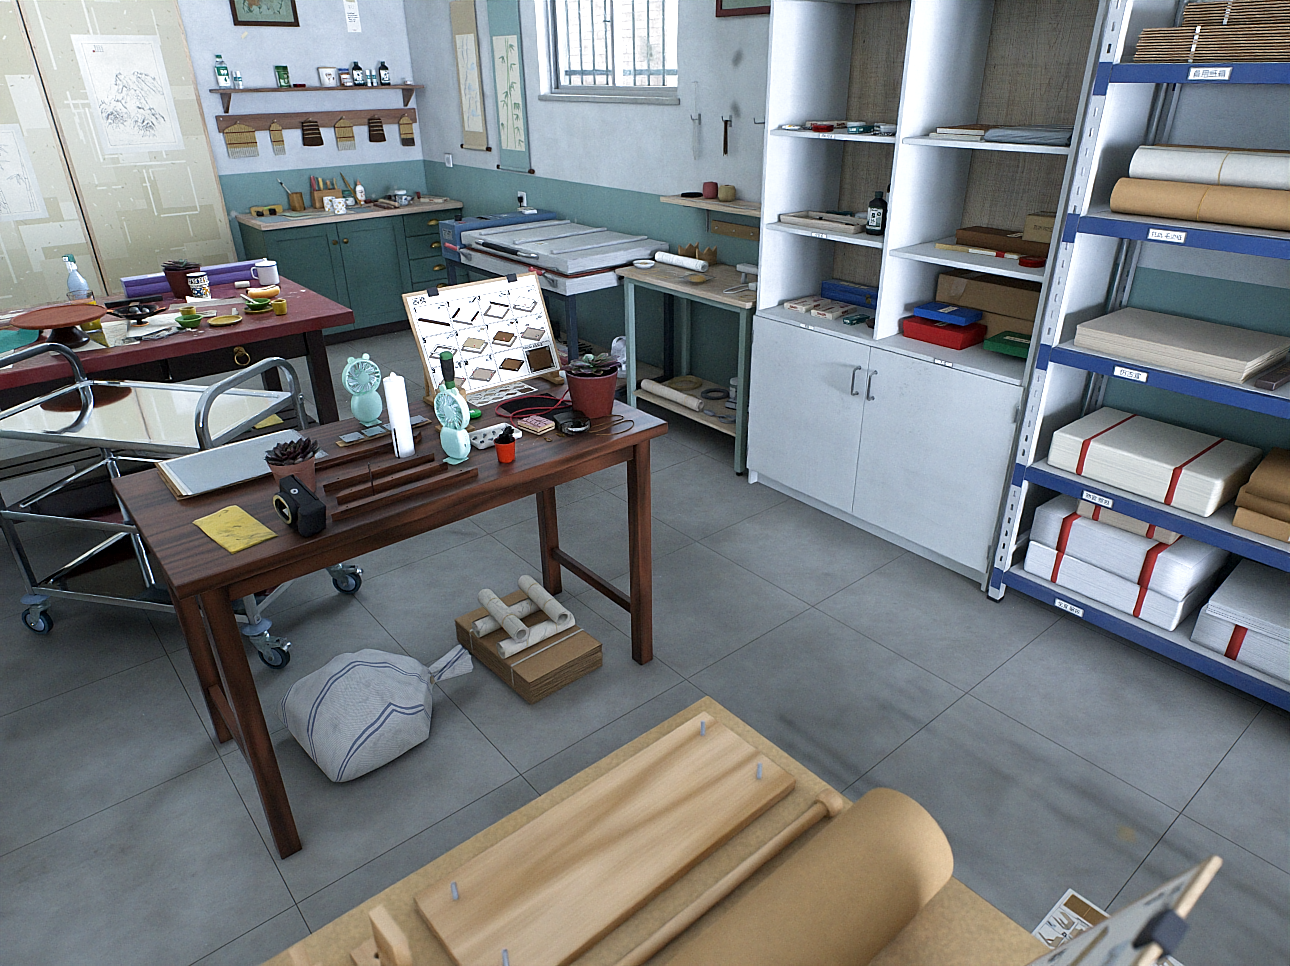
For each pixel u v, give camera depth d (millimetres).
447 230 4721
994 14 2812
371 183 6028
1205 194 2176
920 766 2255
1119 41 2147
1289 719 2402
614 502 3643
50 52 4618
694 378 4446
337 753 2140
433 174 6157
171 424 2484
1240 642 2409
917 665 2634
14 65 4541
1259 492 2257
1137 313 2609
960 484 2918
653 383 4249
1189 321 2523
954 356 2856
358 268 5660
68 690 2567
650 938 875
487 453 2124
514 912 903
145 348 3041
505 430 2088
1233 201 2131
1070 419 2962
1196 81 2039
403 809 2141
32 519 2580
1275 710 2436
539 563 3199
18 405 2617
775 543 3316
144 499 1914
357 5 5573
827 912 794
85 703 2513
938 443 2937
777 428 3528
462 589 3045
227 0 5103
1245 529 2318
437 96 5780
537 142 5044
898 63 3125
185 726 2421
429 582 3088
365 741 2178
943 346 2956
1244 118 2386
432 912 904
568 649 2577
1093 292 2722
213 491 1947
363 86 5583
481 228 4753
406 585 3072
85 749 2342
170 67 4989
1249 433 2612
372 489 1903
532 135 5061
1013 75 2824
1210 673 2440
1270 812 2105
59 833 2084
